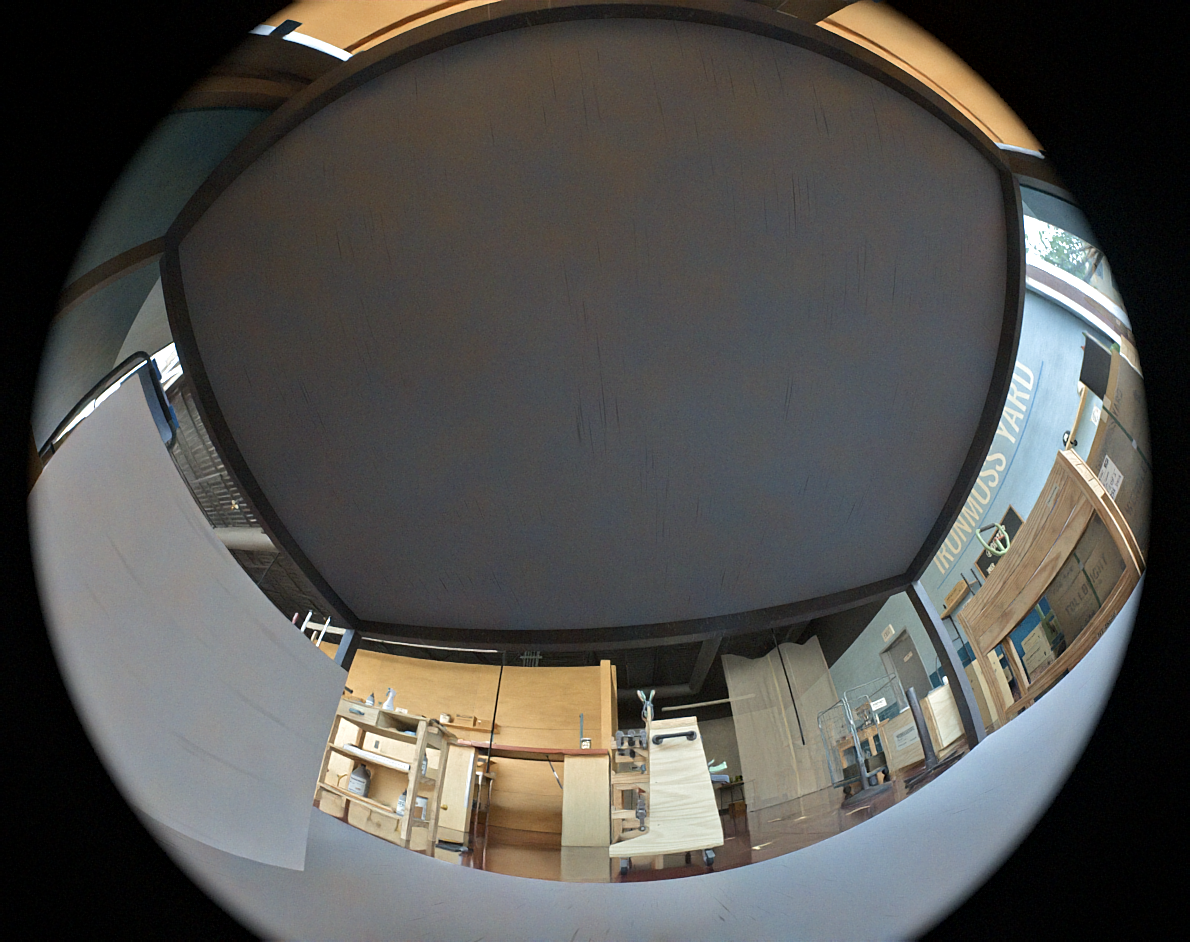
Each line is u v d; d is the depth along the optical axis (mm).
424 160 263
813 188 268
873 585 736
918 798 229
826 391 439
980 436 433
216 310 320
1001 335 304
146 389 485
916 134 147
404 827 1160
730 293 370
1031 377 1360
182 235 187
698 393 454
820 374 424
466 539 626
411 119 221
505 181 292
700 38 148
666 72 195
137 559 82
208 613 142
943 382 400
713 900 183
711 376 438
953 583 2883
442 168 274
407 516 596
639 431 491
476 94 213
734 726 8462
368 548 657
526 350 422
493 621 800
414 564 679
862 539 634
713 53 164
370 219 300
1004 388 337
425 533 621
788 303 369
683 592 718
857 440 486
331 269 332
